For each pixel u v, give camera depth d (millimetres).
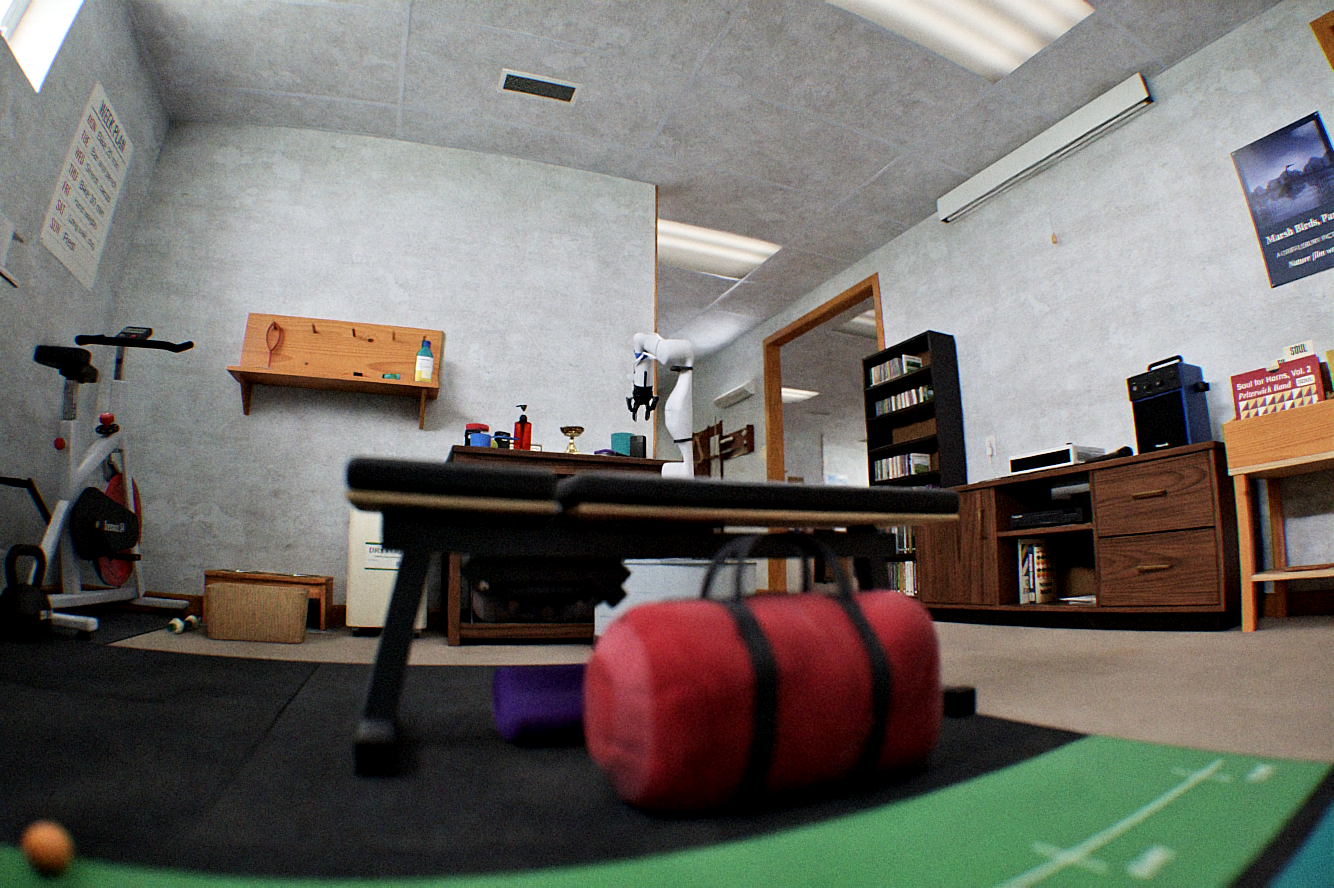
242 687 1151
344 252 2759
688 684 676
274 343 2559
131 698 911
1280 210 1744
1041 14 2019
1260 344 1857
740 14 2215
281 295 2617
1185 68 2058
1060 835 520
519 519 1019
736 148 3108
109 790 527
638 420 3169
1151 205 2298
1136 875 407
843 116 2810
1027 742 862
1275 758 562
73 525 1512
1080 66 2257
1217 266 2021
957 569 2736
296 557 2470
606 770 741
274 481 2487
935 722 803
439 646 2092
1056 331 2802
